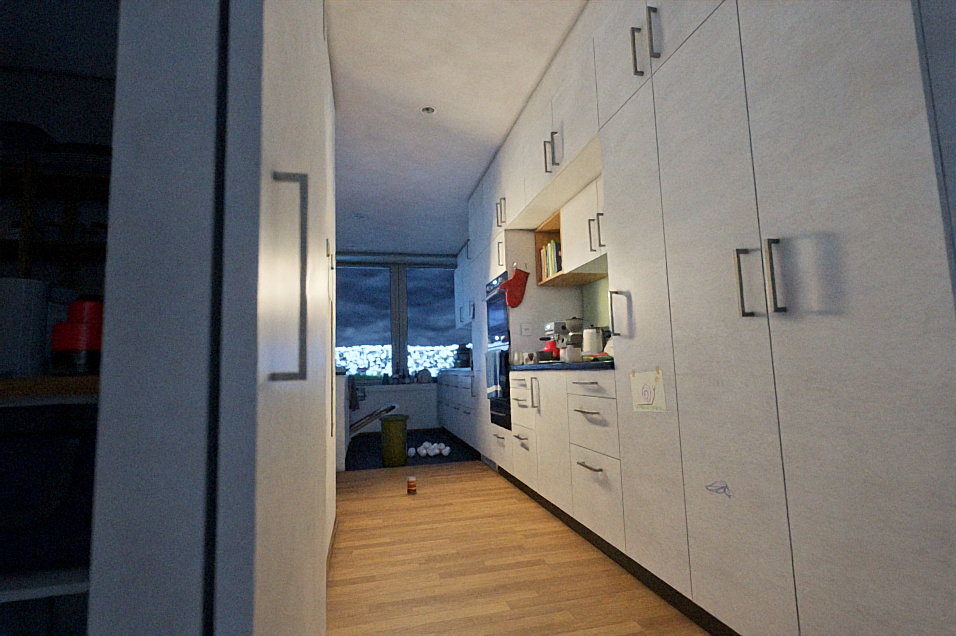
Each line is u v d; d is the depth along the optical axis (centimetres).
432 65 263.0
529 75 275.0
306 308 65.3
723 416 137.8
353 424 592.0
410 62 259.8
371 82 276.6
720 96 138.0
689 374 152.2
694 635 150.7
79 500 97.8
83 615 134.7
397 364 704.7
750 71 127.3
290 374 63.9
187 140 56.2
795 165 114.2
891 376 93.7
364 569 209.6
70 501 97.4
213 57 58.0
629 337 186.6
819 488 108.8
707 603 144.9
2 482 94.8
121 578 49.9
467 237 609.7
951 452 84.2
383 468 427.0
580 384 229.6
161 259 54.1
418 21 229.5
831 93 105.3
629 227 186.0
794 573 115.3
